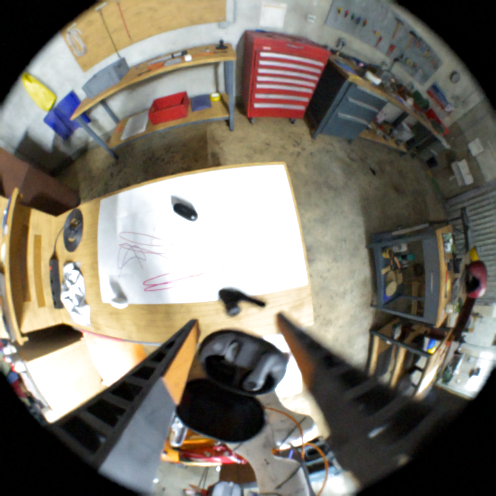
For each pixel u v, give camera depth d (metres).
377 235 1.196
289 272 0.421
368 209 1.396
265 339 0.076
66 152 1.095
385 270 1.136
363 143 1.562
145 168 1.333
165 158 1.358
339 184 1.413
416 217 1.459
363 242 1.334
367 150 1.546
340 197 1.390
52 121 0.472
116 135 1.158
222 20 0.410
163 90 1.064
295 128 1.499
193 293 0.399
